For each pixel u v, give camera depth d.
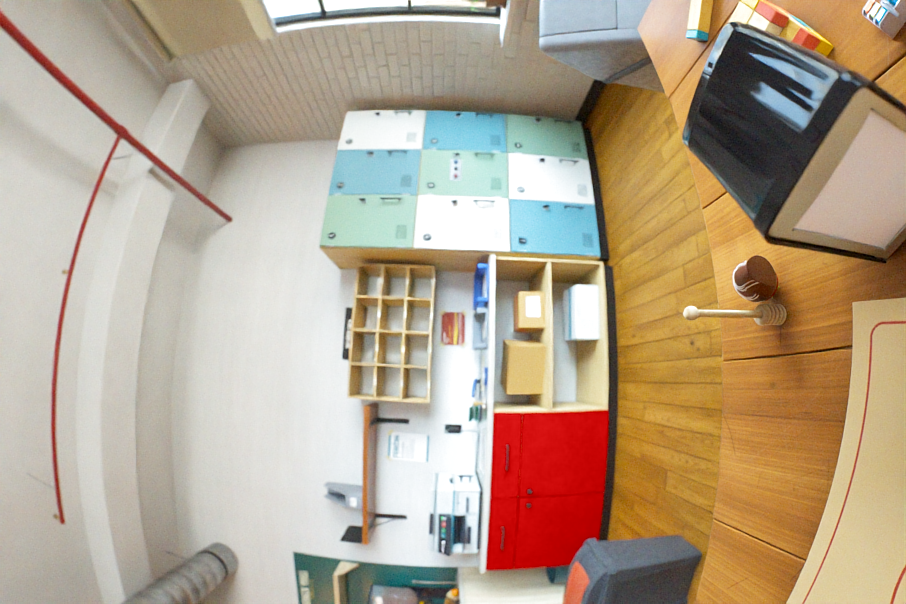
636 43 0.586
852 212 0.118
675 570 1.006
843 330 0.182
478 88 2.384
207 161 2.769
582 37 0.645
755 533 0.222
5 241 0.975
